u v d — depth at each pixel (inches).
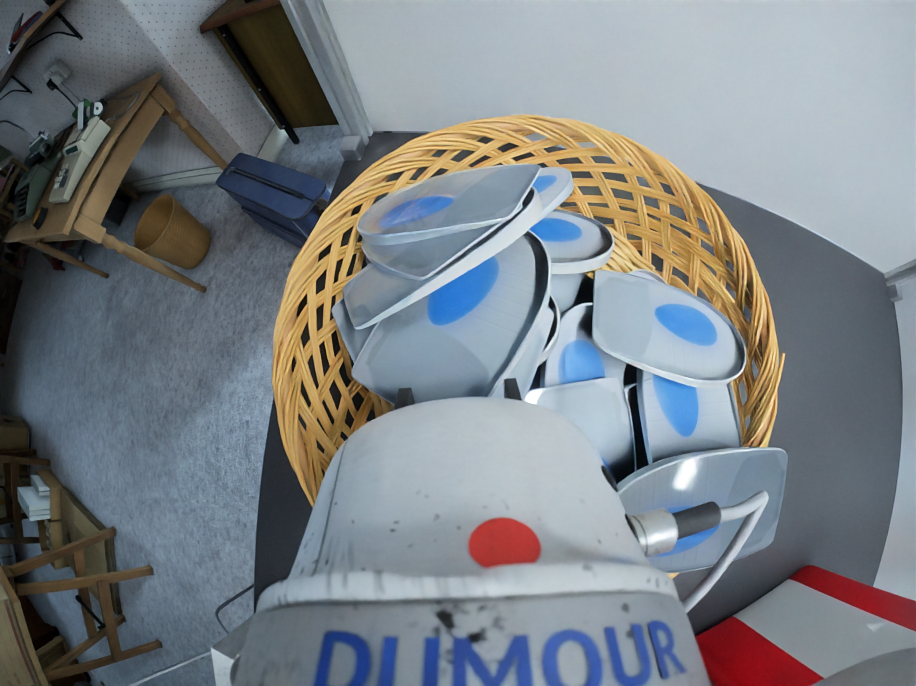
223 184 34.19
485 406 2.98
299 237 36.80
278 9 24.39
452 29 6.63
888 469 6.68
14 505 30.81
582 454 2.66
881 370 7.65
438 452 2.48
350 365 8.82
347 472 2.62
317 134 50.84
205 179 49.76
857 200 6.29
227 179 34.29
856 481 7.00
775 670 3.63
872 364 7.79
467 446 2.51
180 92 28.27
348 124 10.16
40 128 24.84
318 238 7.47
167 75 24.75
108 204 24.94
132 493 40.96
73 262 40.56
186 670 33.32
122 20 14.18
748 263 6.42
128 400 44.35
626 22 5.23
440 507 2.02
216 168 46.76
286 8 5.26
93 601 36.38
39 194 21.81
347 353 8.75
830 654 2.74
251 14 23.39
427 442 2.59
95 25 12.80
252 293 45.48
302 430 7.21
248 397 42.45
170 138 37.66
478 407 2.96
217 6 24.08
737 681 4.16
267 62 32.85
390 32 6.85
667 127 8.14
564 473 2.35
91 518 39.30
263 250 46.77
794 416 8.03
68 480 42.56
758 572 7.09
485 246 5.14
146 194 54.15
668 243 8.20
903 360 7.31
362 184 7.62
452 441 2.56
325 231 7.60
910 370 6.78
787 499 7.49
